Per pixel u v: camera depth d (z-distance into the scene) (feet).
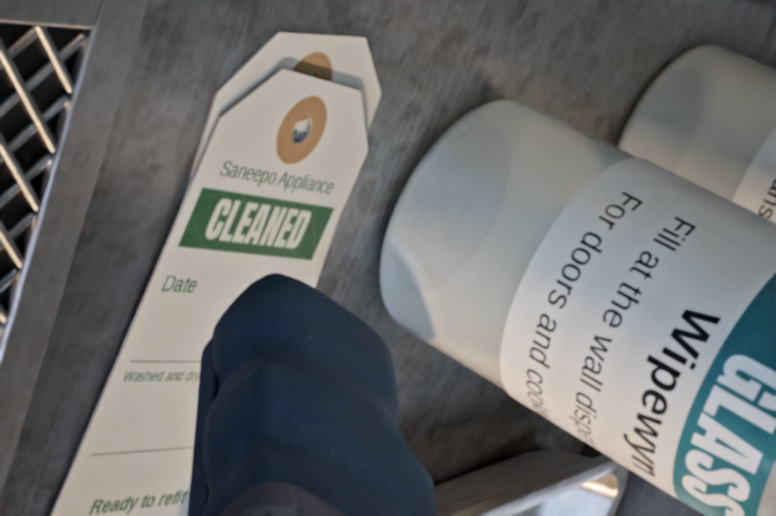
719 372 1.178
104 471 1.192
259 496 0.344
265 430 0.496
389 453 0.526
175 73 1.054
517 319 1.274
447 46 1.303
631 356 1.216
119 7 0.942
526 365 1.286
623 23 1.533
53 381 1.104
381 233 1.359
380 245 1.367
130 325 1.143
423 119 1.327
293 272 1.268
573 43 1.472
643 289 1.219
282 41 1.124
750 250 1.220
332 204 1.267
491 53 1.364
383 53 1.235
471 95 1.370
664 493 1.940
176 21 1.031
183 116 1.081
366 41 1.209
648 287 1.218
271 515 0.336
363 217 1.324
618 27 1.529
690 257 1.220
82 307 1.091
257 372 0.527
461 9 1.294
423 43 1.273
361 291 1.378
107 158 1.040
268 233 1.215
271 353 0.564
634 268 1.228
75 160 0.973
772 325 1.173
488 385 1.677
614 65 1.560
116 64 0.962
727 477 1.188
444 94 1.334
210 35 1.064
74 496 1.177
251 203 1.180
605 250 1.242
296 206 1.228
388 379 0.597
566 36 1.455
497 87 1.399
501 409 1.733
